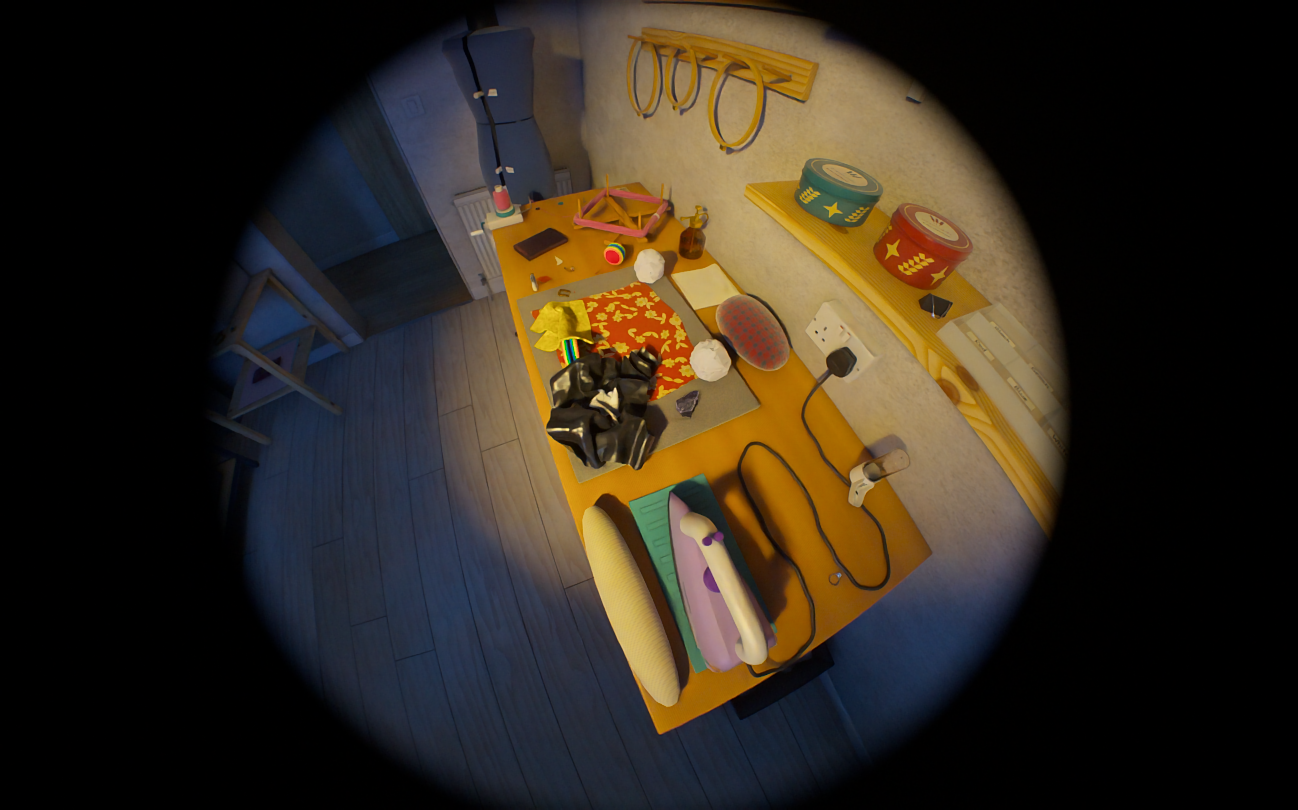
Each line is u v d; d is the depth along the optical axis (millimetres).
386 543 1280
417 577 1220
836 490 546
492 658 1085
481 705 993
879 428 545
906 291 294
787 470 565
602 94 1077
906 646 588
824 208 342
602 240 902
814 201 345
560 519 1376
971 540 405
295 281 1345
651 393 626
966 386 234
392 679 1004
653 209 905
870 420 561
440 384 1714
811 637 422
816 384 661
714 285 802
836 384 619
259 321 1384
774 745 933
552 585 1239
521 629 1148
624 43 778
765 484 553
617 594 420
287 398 1654
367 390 1690
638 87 832
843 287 517
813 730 950
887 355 481
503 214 917
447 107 1083
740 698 906
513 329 1916
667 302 753
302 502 1341
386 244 2462
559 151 1466
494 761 891
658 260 721
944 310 272
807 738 937
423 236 2496
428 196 1375
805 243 351
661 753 932
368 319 1985
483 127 914
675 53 594
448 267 2246
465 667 1059
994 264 281
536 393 638
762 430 605
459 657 1076
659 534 507
